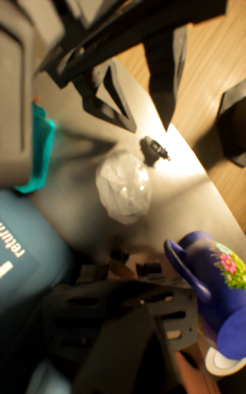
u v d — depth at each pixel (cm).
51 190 21.6
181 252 18.9
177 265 14.0
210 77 32.7
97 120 19.4
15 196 19.3
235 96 32.3
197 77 32.9
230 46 30.9
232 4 28.9
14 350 9.2
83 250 23.3
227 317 10.5
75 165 20.7
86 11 5.0
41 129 16.7
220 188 37.9
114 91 13.6
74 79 10.5
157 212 21.4
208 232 21.6
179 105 34.5
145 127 19.3
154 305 10.3
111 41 7.0
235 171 36.7
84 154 20.4
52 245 19.8
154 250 22.6
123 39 6.7
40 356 10.3
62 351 9.7
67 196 21.7
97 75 11.1
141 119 19.1
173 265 14.4
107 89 13.8
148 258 22.9
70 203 21.9
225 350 11.0
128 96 18.6
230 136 34.3
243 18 29.3
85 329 9.9
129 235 22.3
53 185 21.5
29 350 10.0
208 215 21.1
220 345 10.9
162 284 10.5
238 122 30.4
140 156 20.1
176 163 20.0
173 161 19.9
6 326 9.8
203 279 13.6
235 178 37.1
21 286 12.7
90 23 5.3
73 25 5.4
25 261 14.7
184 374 22.5
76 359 9.6
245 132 29.5
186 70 32.8
